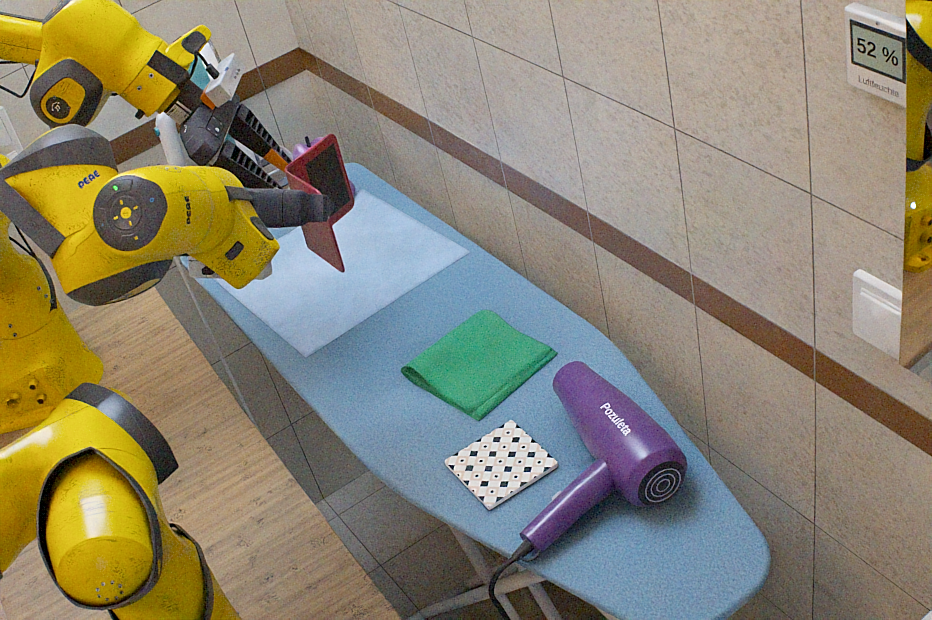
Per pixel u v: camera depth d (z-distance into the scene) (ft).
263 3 6.693
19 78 6.055
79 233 3.417
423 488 4.430
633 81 4.080
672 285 4.584
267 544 4.634
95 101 4.415
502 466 4.390
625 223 4.664
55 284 6.735
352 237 5.919
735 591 3.732
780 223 3.757
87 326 6.187
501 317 5.145
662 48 3.822
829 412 4.057
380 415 4.813
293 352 5.277
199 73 6.153
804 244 3.699
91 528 3.103
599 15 4.042
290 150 7.257
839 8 3.004
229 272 3.748
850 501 4.220
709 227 4.144
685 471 4.033
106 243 3.307
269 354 5.308
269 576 4.495
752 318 4.194
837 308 3.714
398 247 5.753
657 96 3.999
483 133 5.373
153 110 4.443
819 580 4.731
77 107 4.394
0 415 5.625
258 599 4.412
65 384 5.575
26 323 5.369
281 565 4.528
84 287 3.474
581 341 4.899
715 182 3.965
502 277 5.374
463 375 4.856
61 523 3.146
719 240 4.130
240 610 4.386
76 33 4.240
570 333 4.956
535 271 5.671
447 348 4.923
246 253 3.723
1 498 3.312
